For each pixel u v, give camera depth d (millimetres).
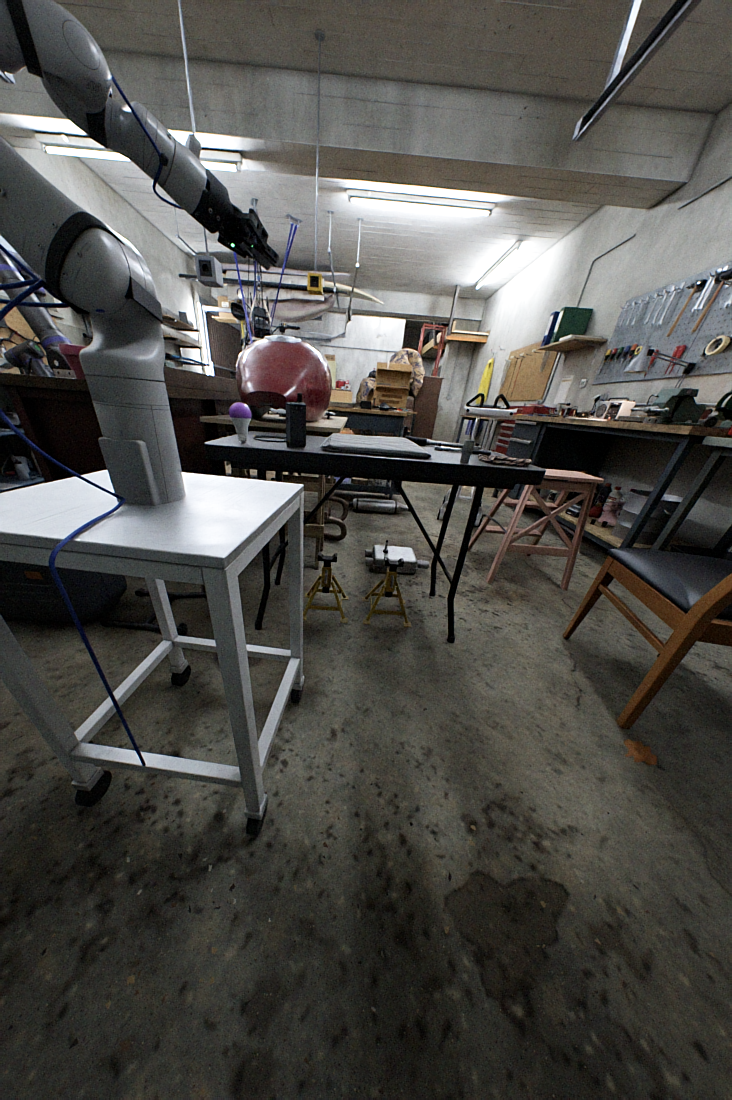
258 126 2219
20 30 377
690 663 1284
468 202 3236
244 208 3691
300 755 835
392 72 2057
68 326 3123
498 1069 454
